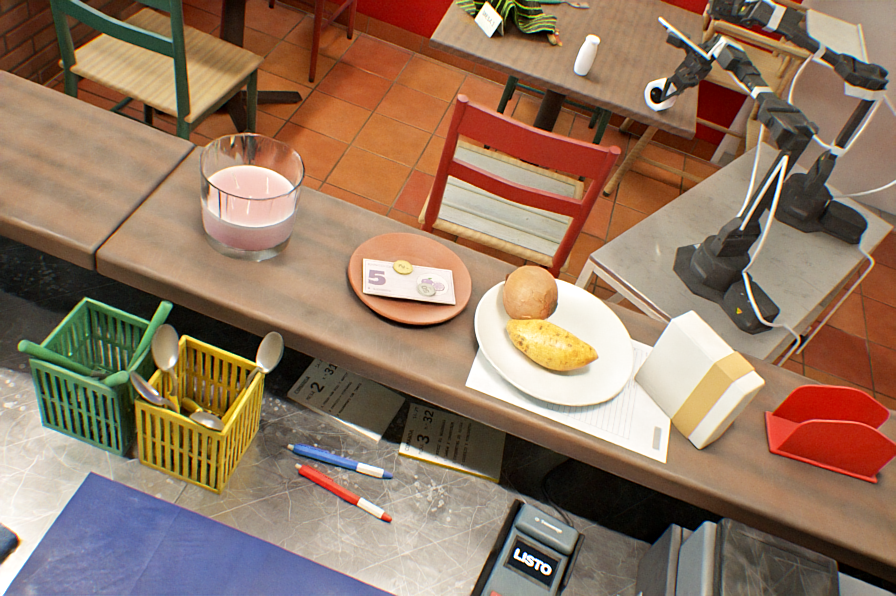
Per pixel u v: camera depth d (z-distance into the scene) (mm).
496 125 1824
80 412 1026
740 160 2499
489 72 3534
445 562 1008
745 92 2816
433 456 1098
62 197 1029
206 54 2391
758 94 1869
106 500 962
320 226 1102
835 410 1021
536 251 2130
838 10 3081
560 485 1125
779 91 2784
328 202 1139
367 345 980
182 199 1076
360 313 1012
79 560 908
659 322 1128
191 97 2237
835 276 2202
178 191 1085
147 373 980
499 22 2231
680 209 2248
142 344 975
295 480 1037
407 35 3529
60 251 998
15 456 974
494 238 2128
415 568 994
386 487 1060
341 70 3341
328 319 994
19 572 885
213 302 979
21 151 1068
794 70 2724
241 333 1176
